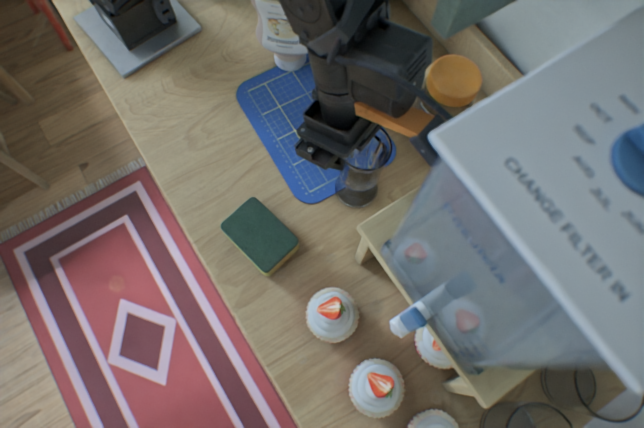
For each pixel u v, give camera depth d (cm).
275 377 56.4
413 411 55.6
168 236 155.8
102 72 70.7
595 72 24.7
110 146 167.2
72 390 138.3
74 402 137.2
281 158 66.3
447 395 56.3
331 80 42.2
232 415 137.5
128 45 70.2
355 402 52.0
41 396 137.9
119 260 152.4
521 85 24.2
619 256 21.2
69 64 178.8
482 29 69.0
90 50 72.0
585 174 22.6
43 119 170.1
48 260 151.6
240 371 141.8
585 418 55.9
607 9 50.4
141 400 138.0
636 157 22.4
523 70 66.2
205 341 144.5
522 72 66.6
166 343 143.9
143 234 155.7
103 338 143.8
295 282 60.5
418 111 42.6
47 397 137.9
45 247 153.1
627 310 20.3
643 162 22.3
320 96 45.6
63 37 175.1
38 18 185.9
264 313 59.0
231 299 59.5
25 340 143.2
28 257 151.7
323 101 45.8
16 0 188.7
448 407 55.9
